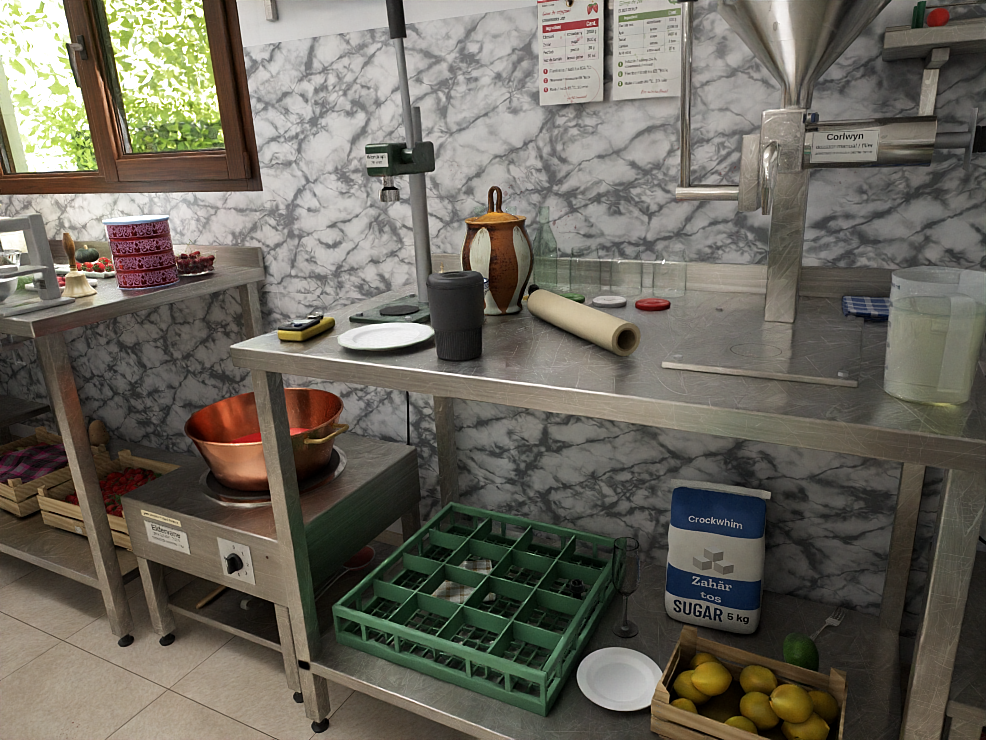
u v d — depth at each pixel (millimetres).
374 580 1607
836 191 1368
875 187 1335
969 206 1276
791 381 951
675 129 1471
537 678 1287
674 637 1500
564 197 1628
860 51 1283
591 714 1311
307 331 1271
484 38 1604
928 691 888
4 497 2186
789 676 1308
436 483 2071
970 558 818
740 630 1492
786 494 1591
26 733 1587
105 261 2211
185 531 1640
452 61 1657
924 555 1491
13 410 2778
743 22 1028
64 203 2495
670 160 1494
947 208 1292
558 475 1863
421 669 1428
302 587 1433
